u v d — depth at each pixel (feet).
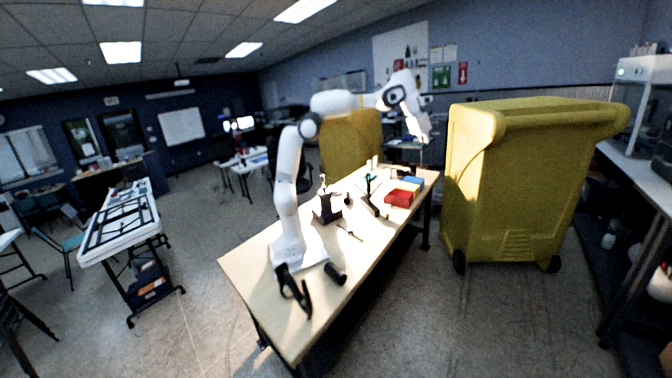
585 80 7.583
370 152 8.935
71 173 14.847
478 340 3.898
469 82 10.900
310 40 16.132
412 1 10.688
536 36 8.320
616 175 6.916
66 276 7.383
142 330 5.134
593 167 7.192
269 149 9.153
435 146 11.723
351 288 2.822
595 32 6.930
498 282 4.972
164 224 10.878
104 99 15.748
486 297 4.691
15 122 12.083
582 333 3.481
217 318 5.333
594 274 4.085
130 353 4.556
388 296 5.278
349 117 7.538
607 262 4.128
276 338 2.316
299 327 2.409
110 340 4.891
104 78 13.734
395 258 5.519
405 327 4.469
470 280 5.214
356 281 2.918
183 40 10.811
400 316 4.727
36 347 4.704
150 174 14.827
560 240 4.396
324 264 3.322
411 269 5.946
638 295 2.663
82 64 10.106
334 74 17.543
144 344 4.763
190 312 5.579
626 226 4.333
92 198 13.034
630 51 6.051
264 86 25.872
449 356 3.764
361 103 3.128
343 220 4.401
